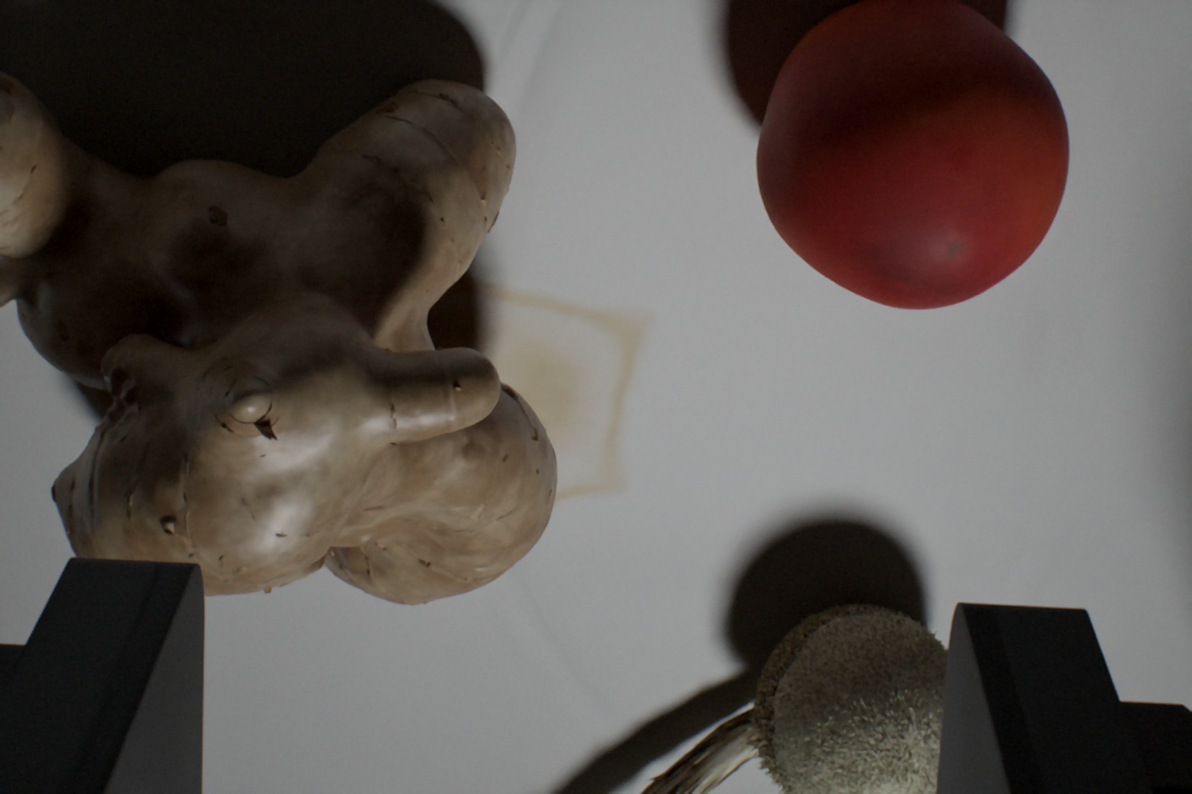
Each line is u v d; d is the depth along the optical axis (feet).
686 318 1.929
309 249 1.674
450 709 2.071
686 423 1.974
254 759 2.064
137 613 0.494
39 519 1.925
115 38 1.751
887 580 2.077
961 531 2.065
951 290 1.753
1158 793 0.479
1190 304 1.994
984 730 0.478
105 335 1.722
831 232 1.734
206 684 2.022
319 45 1.777
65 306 1.720
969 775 0.494
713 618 2.068
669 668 2.086
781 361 1.960
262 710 2.042
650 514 2.010
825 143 1.722
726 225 1.896
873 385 1.984
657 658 2.079
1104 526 2.085
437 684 2.057
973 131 1.708
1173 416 2.043
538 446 1.781
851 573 2.068
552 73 1.814
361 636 2.023
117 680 0.468
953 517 2.057
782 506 2.026
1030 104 1.734
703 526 2.023
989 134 1.711
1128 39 1.873
